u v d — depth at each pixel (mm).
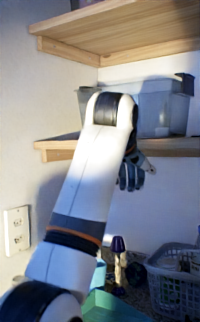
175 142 634
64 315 331
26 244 843
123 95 468
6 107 791
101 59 1083
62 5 955
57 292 350
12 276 817
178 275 753
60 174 963
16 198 823
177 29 841
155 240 1042
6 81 789
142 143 676
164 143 648
